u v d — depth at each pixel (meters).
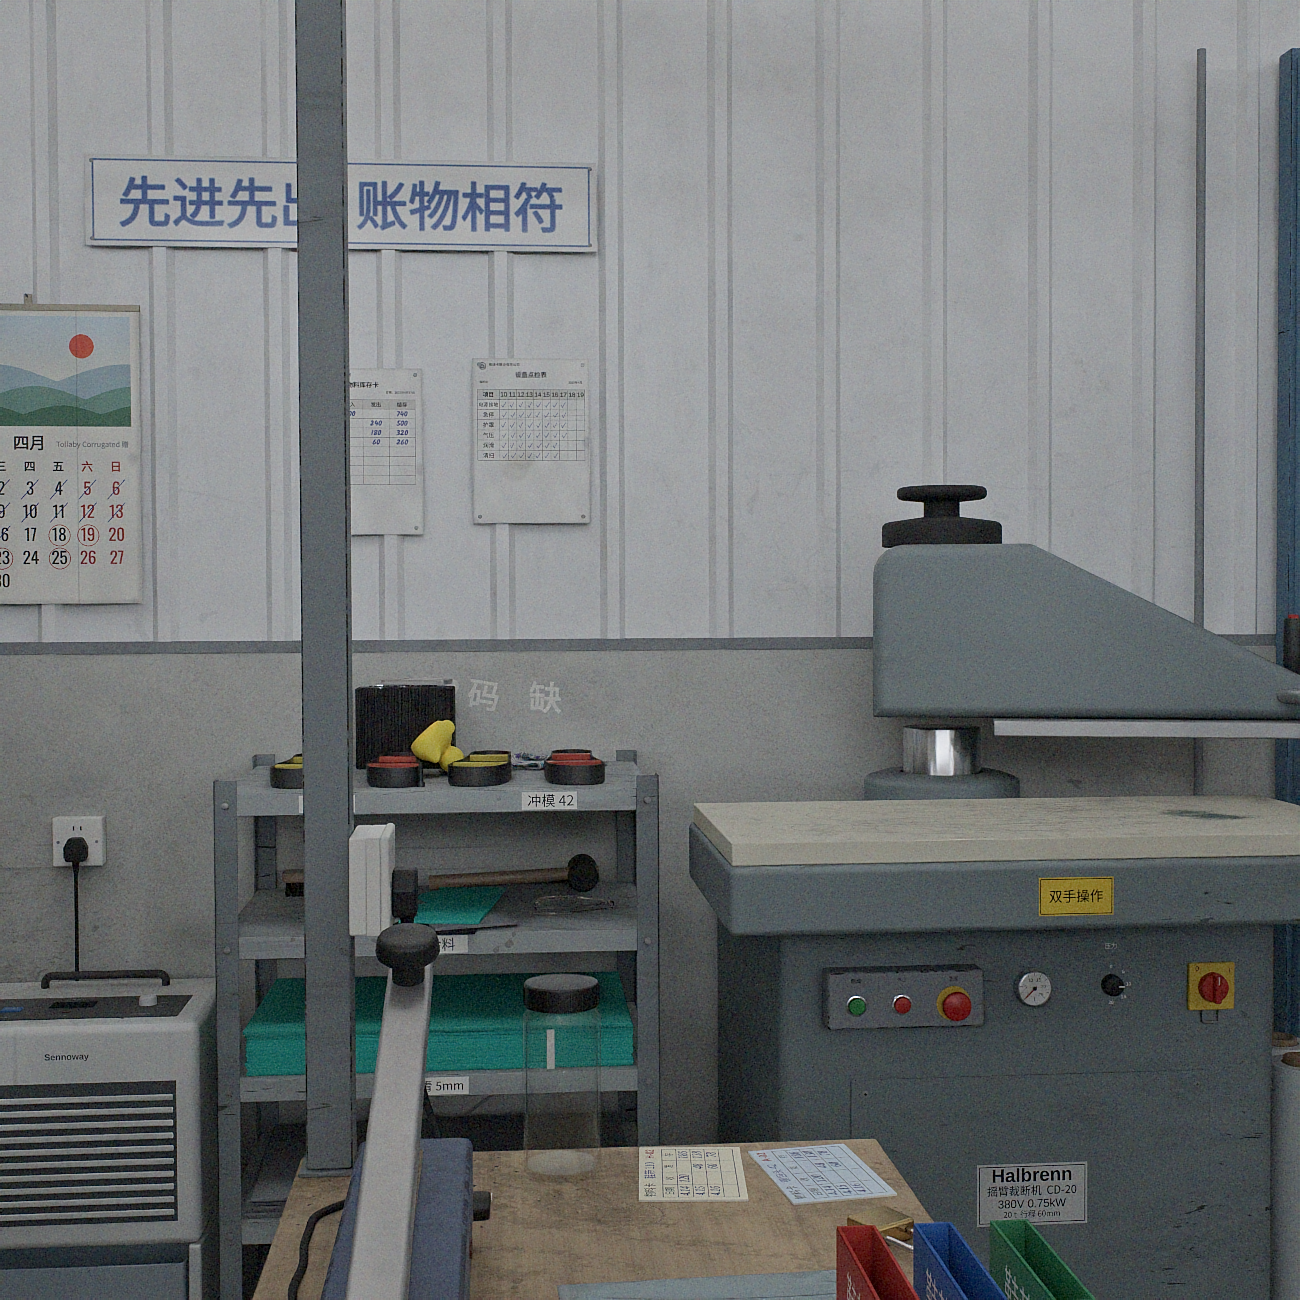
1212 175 3.119
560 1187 1.399
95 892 2.957
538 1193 1.386
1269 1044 2.385
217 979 2.535
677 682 3.038
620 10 3.009
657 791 2.587
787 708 3.057
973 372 3.089
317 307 1.412
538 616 3.031
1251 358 3.117
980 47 3.075
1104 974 2.358
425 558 3.010
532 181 2.988
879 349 3.073
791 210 3.052
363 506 2.977
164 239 2.934
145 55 2.944
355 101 2.978
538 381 2.998
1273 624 3.153
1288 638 2.895
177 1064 2.583
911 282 3.075
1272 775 3.142
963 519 2.724
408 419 2.980
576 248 2.998
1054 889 2.162
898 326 3.075
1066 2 3.086
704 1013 3.059
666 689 3.037
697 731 3.044
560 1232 1.300
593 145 3.017
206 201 2.939
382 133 2.966
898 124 3.065
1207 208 3.120
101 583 2.939
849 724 3.068
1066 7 3.087
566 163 2.992
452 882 2.933
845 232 3.062
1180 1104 2.369
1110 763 3.114
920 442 3.084
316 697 1.421
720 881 2.211
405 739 2.894
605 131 3.000
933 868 2.149
